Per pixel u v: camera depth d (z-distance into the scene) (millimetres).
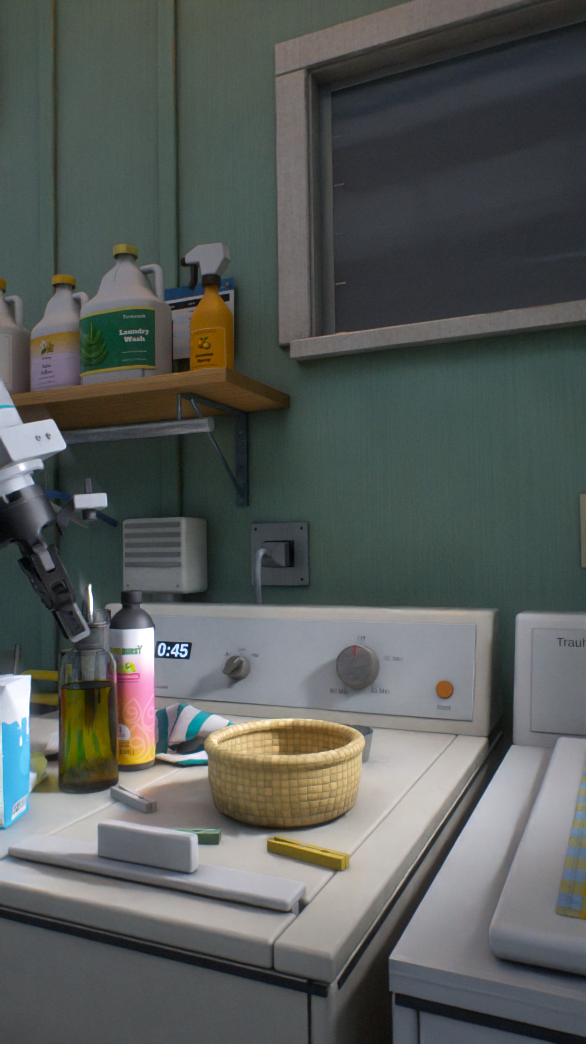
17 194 1645
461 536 1234
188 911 535
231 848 647
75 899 559
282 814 679
